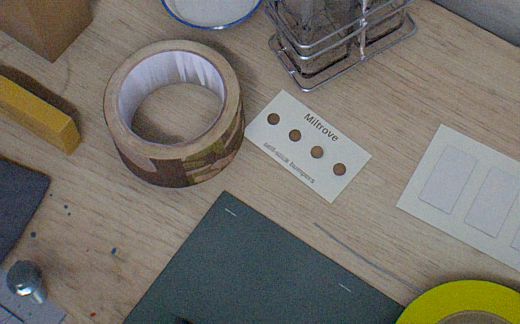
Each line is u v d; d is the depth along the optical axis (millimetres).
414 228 713
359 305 679
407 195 726
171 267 696
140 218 719
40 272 651
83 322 678
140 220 718
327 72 786
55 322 675
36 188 719
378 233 711
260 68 788
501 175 734
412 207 721
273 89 778
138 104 768
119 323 677
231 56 795
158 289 687
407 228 713
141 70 742
